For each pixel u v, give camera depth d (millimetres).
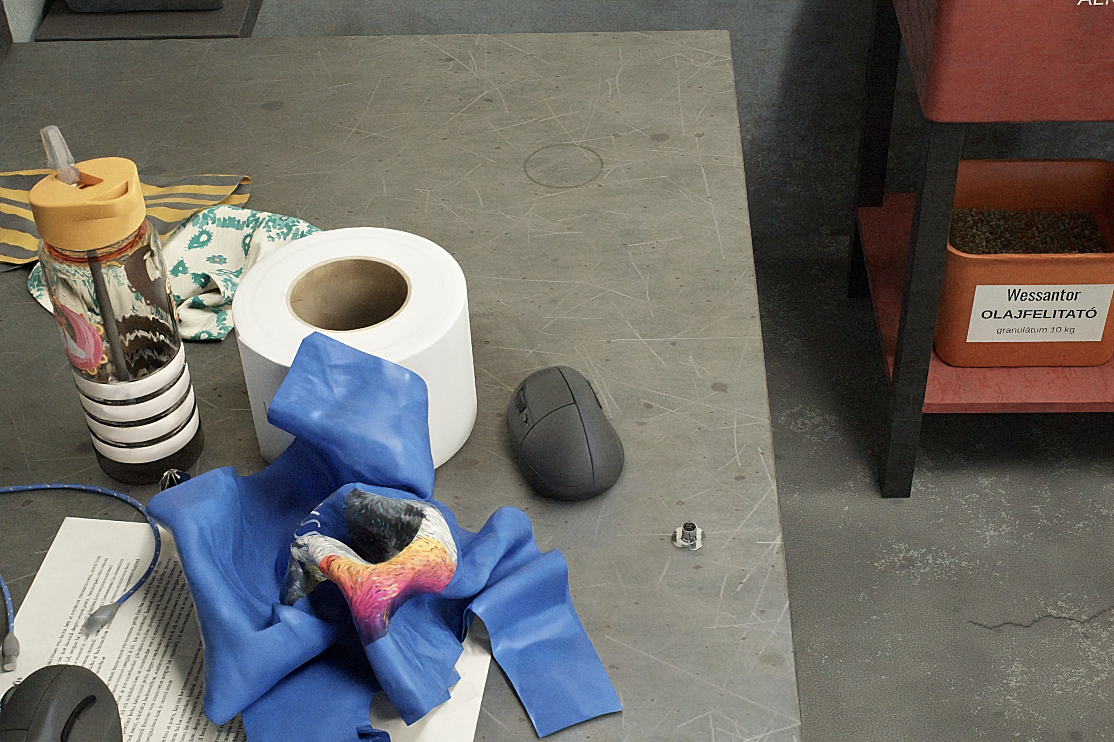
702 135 1412
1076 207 2337
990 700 2062
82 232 969
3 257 1302
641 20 2569
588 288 1254
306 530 999
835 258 2774
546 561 988
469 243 1303
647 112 1443
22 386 1188
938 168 1980
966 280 2165
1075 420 2449
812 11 2551
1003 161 2298
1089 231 2298
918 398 2216
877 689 2082
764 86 2639
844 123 2678
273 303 1078
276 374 1043
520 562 1033
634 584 1023
